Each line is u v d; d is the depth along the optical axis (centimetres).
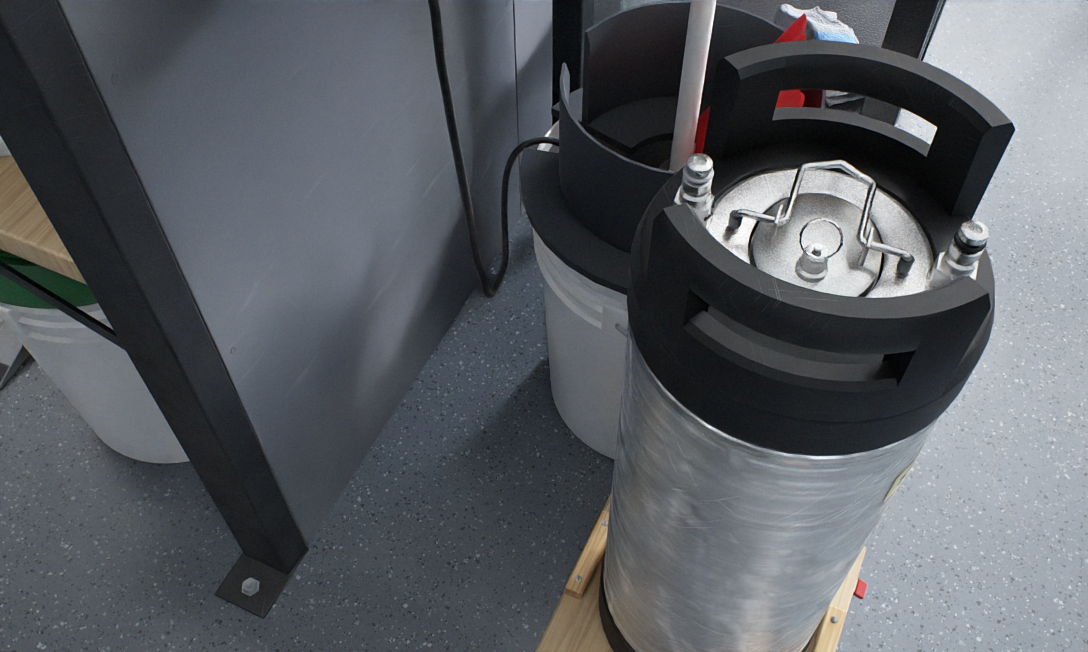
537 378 133.8
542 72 137.6
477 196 131.4
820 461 60.0
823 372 53.9
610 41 100.8
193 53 71.6
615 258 96.2
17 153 67.0
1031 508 122.6
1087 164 156.7
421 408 131.2
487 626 114.3
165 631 114.1
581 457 126.9
